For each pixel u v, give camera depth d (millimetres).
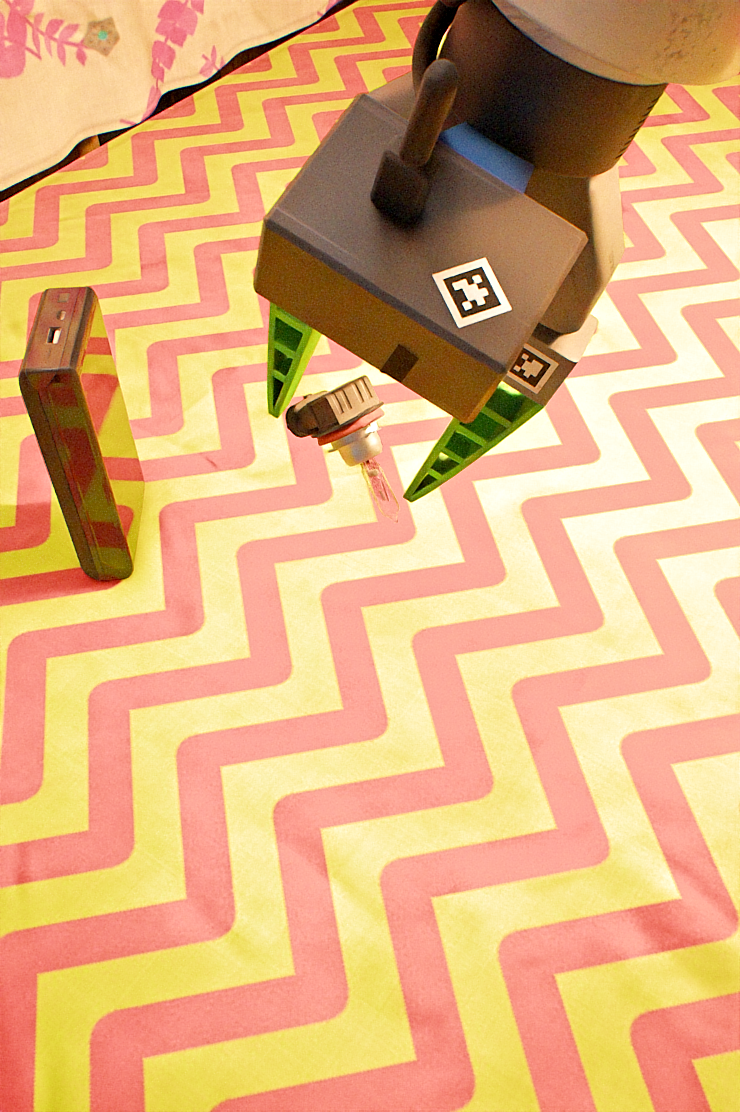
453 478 646
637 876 465
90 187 914
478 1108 402
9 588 594
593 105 265
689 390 698
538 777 500
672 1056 413
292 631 566
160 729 525
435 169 225
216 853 478
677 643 553
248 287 798
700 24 234
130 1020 429
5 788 505
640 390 699
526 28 254
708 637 555
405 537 612
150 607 581
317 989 435
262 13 1099
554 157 277
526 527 615
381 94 309
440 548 605
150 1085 411
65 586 593
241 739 520
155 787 503
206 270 817
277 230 235
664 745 511
